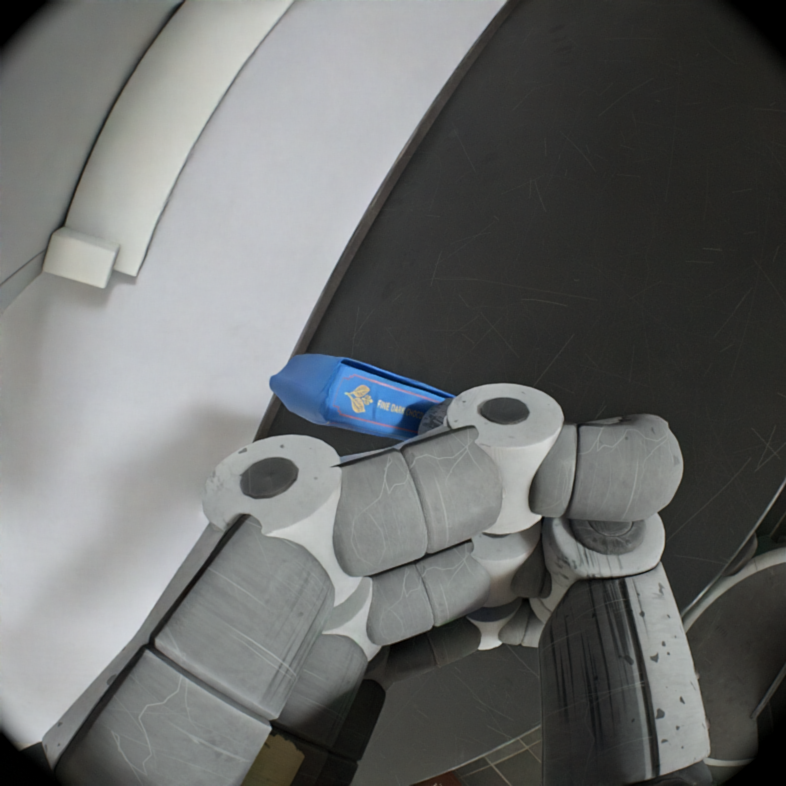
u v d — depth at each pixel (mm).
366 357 283
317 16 188
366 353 284
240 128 219
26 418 221
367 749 196
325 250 314
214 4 136
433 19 226
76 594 329
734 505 101
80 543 306
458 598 69
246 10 150
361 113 258
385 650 80
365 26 209
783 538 495
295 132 242
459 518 55
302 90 224
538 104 205
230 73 176
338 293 331
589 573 59
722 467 109
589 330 165
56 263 159
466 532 57
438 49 248
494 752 924
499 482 57
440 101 277
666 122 136
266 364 342
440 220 255
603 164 167
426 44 241
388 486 53
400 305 267
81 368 239
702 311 124
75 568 314
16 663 296
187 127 184
